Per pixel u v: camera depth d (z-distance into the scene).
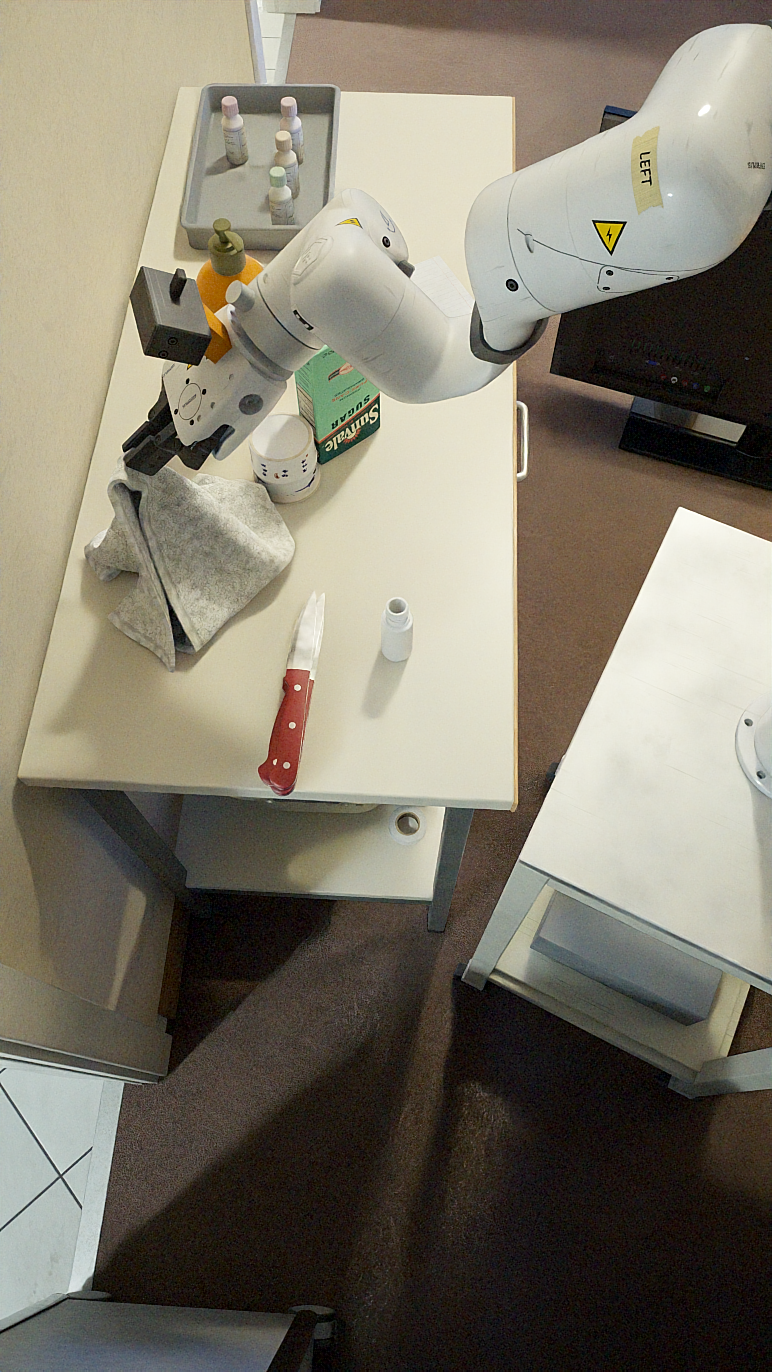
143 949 1.477
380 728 0.967
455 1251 1.501
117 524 0.984
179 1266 1.494
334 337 0.675
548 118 2.691
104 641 1.012
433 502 1.088
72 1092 1.603
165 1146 1.567
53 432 1.024
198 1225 1.518
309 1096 1.598
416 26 2.880
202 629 0.985
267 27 2.881
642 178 0.475
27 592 0.976
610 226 0.496
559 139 2.652
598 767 0.924
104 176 1.143
